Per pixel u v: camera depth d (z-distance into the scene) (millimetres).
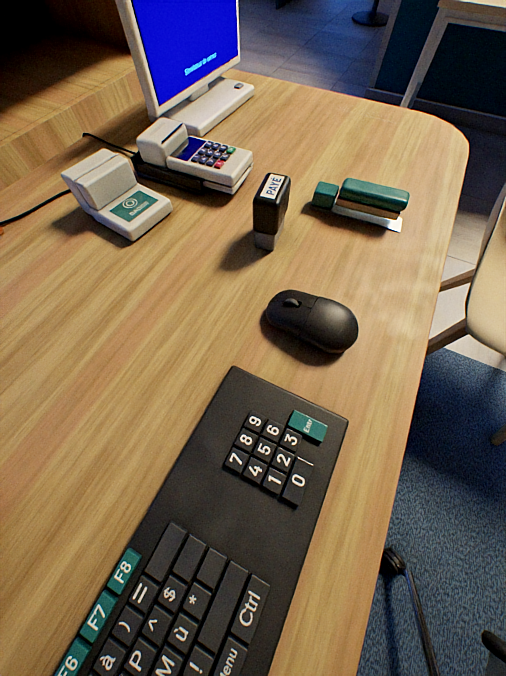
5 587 207
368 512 233
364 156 488
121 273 354
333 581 211
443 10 1015
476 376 1075
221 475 232
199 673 174
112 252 371
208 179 405
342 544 222
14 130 514
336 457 241
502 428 919
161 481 242
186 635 182
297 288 346
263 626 189
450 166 476
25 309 326
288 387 284
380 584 774
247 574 198
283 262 366
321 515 231
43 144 545
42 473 244
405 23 1733
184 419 268
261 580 196
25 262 360
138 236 376
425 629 645
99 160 366
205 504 222
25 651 191
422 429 977
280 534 214
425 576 784
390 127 537
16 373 288
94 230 390
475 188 1645
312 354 302
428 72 1861
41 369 290
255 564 205
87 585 208
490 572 790
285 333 315
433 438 963
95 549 219
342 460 252
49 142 553
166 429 263
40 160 552
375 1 2965
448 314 1212
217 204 421
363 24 3008
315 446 244
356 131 528
